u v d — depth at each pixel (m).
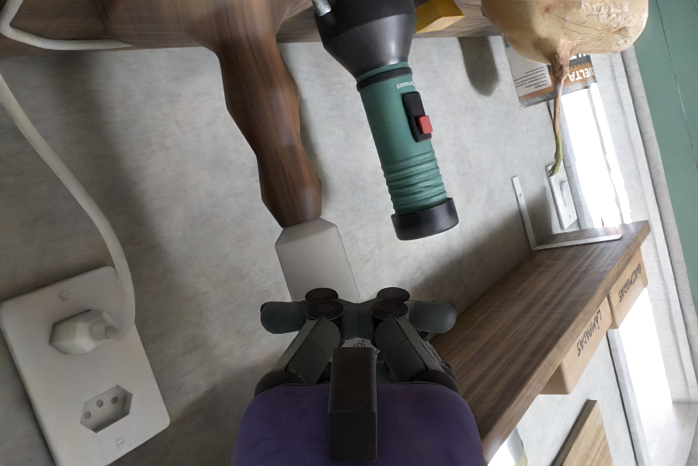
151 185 0.404
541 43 0.428
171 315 0.400
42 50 0.344
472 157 0.777
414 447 0.179
